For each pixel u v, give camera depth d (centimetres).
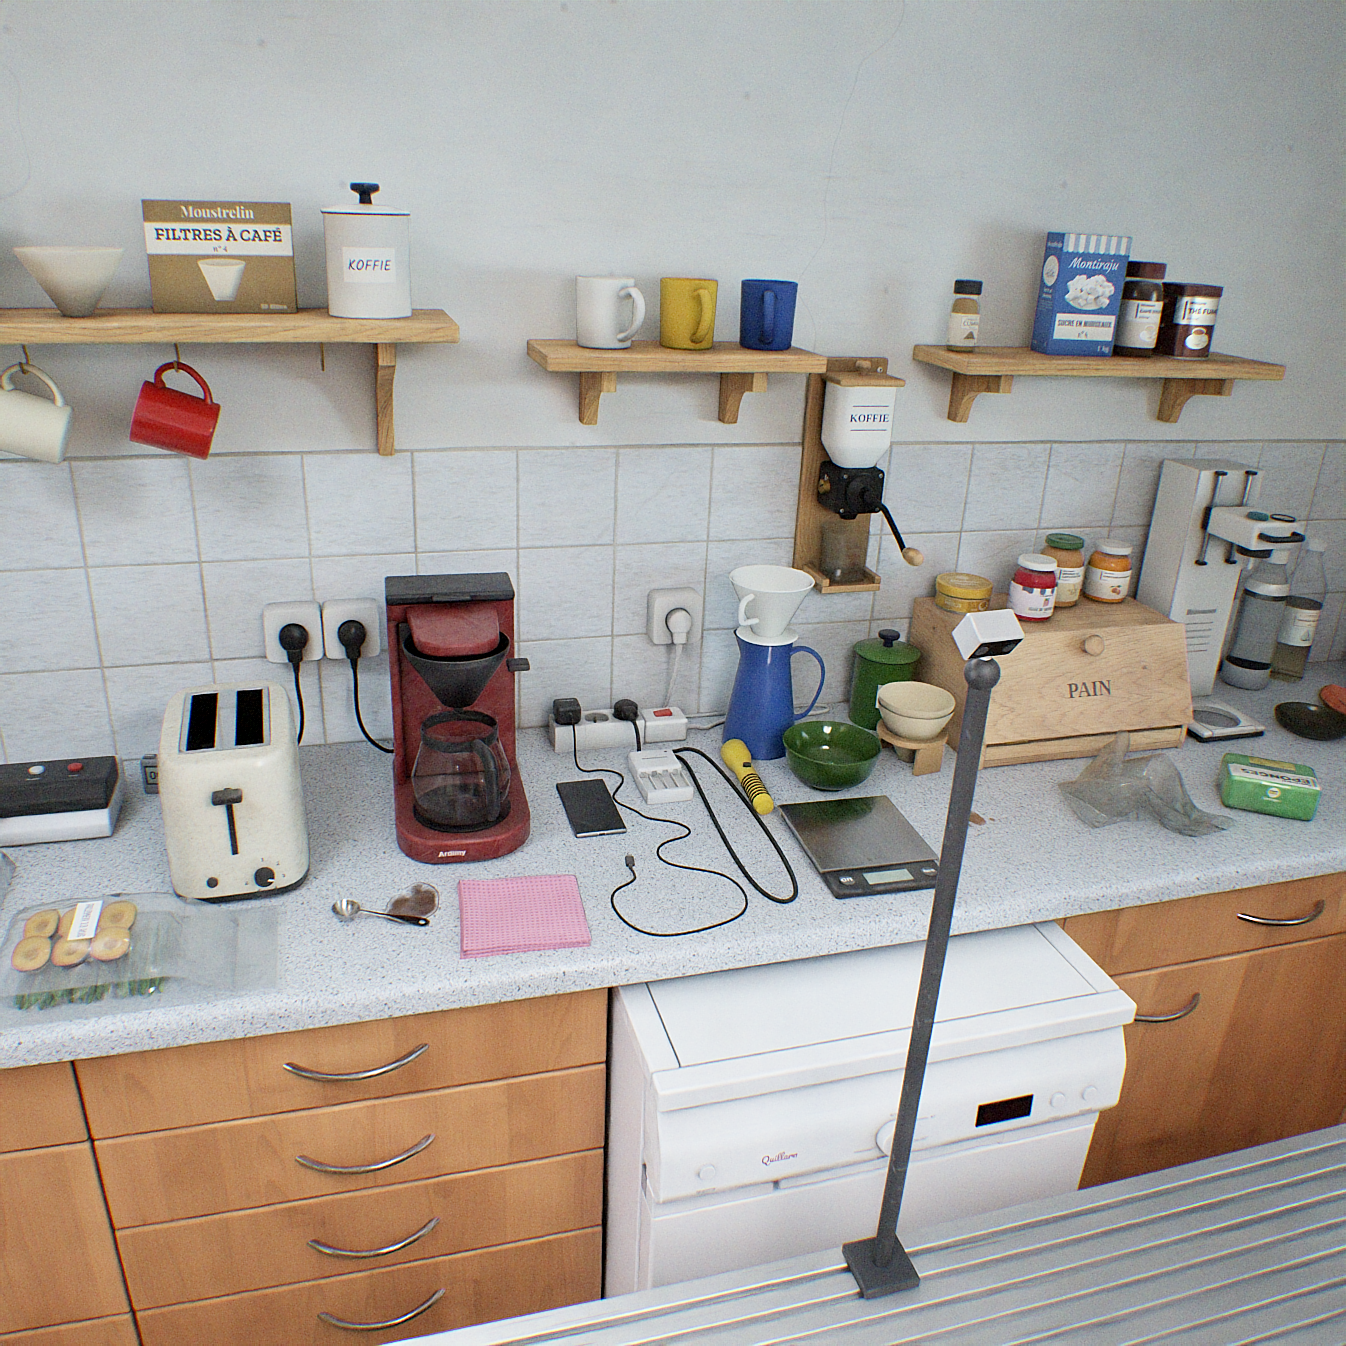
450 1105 135.1
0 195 136.4
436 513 166.6
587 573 176.9
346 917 132.4
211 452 155.2
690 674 189.0
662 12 149.5
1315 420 206.3
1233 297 191.1
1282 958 169.3
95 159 137.8
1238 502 189.6
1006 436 189.2
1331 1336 105.4
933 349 172.6
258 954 126.9
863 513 175.6
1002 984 135.9
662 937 133.6
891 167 166.3
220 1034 118.4
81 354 145.9
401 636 148.2
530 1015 133.2
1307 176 186.0
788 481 180.3
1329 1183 123.3
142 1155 125.7
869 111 162.2
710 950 132.7
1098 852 155.6
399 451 161.8
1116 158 175.4
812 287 170.1
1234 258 188.2
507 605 152.3
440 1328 149.7
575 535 173.9
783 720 176.6
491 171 151.4
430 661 136.5
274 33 138.0
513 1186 143.1
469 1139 138.0
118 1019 115.6
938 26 160.1
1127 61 169.7
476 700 156.5
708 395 172.2
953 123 166.2
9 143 134.5
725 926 136.1
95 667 161.3
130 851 145.1
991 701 174.8
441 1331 150.0
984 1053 130.2
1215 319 177.7
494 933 131.8
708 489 177.1
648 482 173.9
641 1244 132.0
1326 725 197.8
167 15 134.1
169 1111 124.4
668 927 135.5
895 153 165.6
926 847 151.3
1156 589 197.7
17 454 136.7
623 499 173.8
